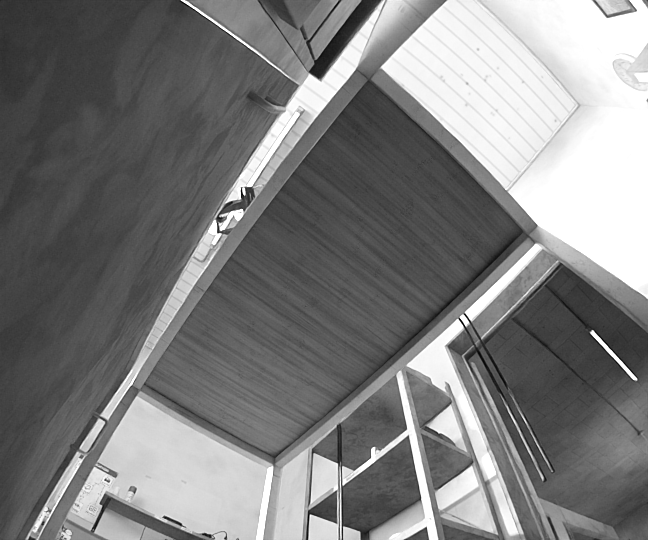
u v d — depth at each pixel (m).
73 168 0.130
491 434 1.587
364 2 0.490
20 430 0.222
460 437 1.658
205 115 0.250
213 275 0.692
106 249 0.226
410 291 0.735
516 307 2.051
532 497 1.330
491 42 2.106
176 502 2.258
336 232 0.682
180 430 2.754
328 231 0.681
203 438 2.838
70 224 0.156
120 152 0.163
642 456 4.120
